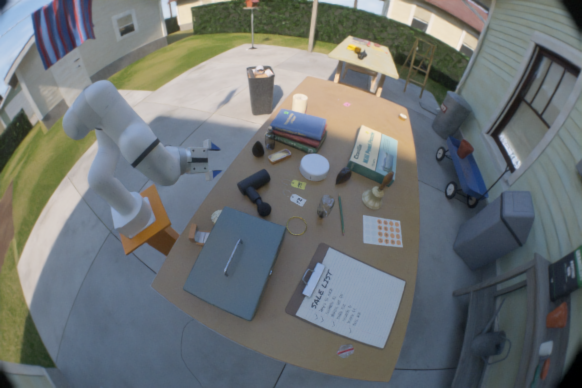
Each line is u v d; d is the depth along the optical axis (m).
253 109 2.048
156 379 0.639
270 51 3.814
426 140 2.150
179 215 1.365
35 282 0.650
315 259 0.519
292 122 0.738
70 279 0.863
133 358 0.685
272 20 4.780
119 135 0.280
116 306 0.879
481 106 1.586
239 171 0.690
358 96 1.103
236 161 0.717
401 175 0.726
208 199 0.616
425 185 1.676
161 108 2.263
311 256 0.527
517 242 0.657
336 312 0.433
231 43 4.309
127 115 0.278
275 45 4.196
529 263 0.406
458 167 1.472
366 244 0.552
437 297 1.041
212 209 0.596
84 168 1.589
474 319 0.710
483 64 1.394
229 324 0.405
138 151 0.294
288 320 0.423
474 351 0.540
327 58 3.719
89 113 0.210
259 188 0.651
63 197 1.318
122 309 0.880
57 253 0.946
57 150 1.785
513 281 0.664
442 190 1.656
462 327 0.847
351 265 0.510
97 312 0.799
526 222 0.571
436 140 2.193
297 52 3.850
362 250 0.540
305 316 0.426
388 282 0.477
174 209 1.391
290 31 4.982
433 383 0.615
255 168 0.701
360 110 0.996
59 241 1.022
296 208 0.615
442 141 2.207
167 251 0.750
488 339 0.488
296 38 4.888
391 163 0.692
